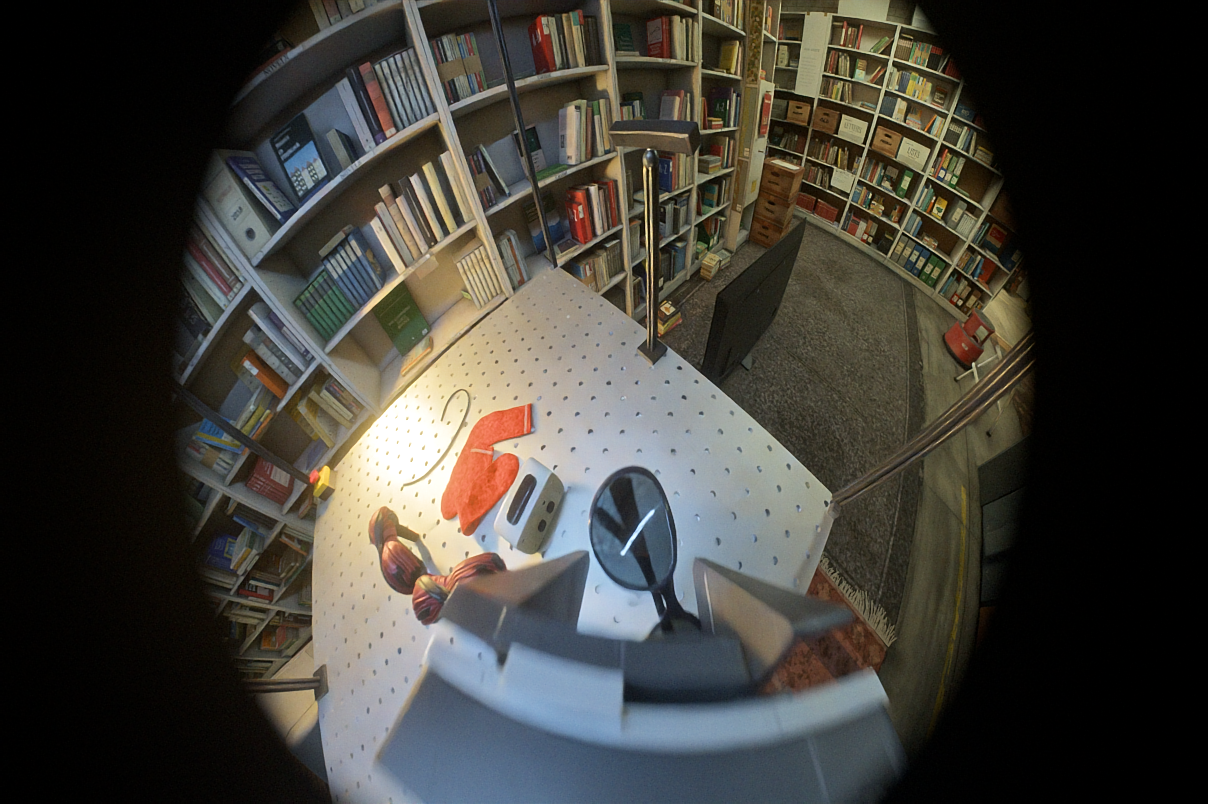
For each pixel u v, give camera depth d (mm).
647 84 1120
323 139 394
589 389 565
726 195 1936
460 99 545
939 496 685
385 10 258
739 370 1495
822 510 327
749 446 426
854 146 1716
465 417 582
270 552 579
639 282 1723
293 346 478
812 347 1479
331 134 344
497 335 739
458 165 632
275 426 572
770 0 877
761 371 1459
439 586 253
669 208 1517
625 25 823
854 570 732
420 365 878
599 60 751
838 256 2081
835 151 1843
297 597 697
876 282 1762
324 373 654
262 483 459
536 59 657
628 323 663
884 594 613
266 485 476
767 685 622
